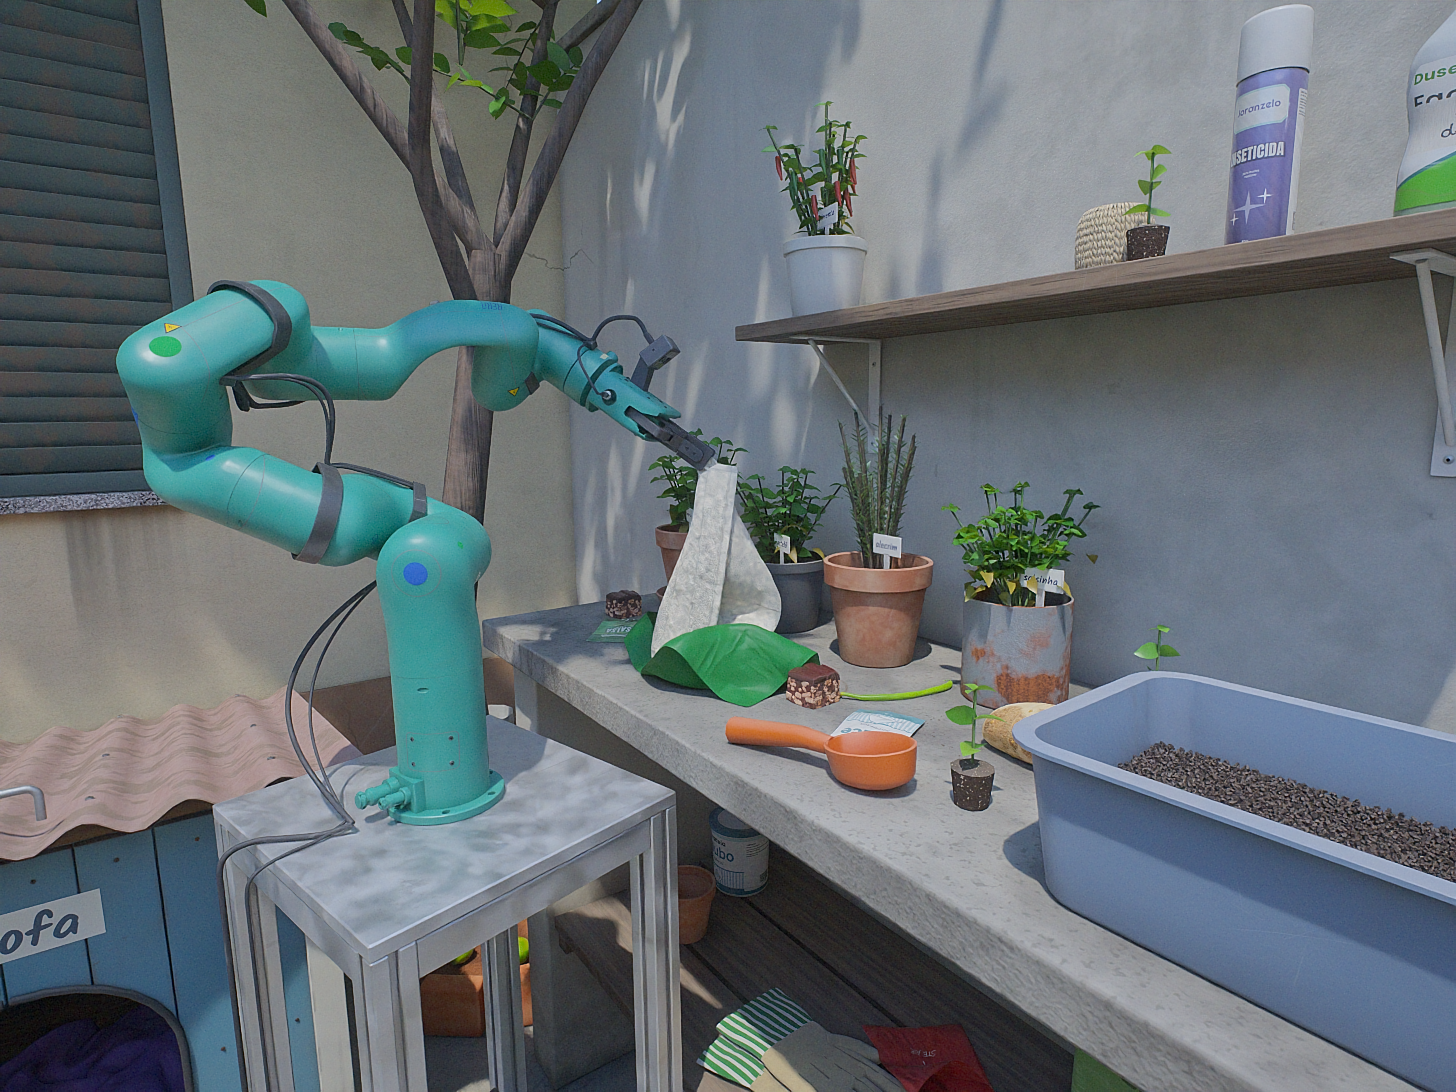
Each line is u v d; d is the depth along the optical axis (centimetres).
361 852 78.6
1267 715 62.4
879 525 110.4
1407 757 55.7
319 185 181.4
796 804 71.1
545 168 145.9
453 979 157.0
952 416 116.1
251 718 143.5
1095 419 98.5
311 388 85.1
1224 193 84.5
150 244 169.8
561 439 222.4
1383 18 72.6
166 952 104.8
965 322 104.1
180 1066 132.6
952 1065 100.6
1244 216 73.7
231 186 172.0
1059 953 51.1
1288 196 72.3
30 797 108.7
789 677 96.3
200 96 167.1
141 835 101.6
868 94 123.0
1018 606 90.0
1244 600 86.8
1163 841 48.6
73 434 166.1
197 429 81.1
